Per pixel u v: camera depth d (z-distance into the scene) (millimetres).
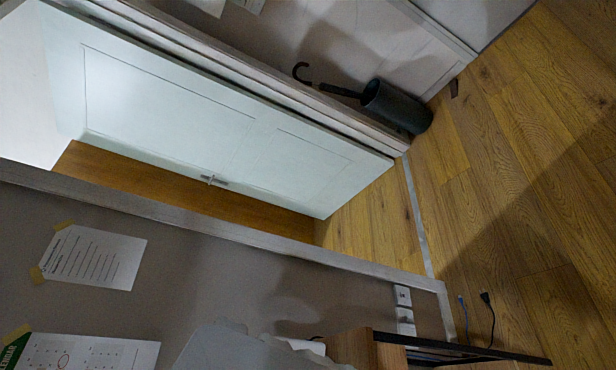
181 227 934
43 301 687
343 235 2346
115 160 2195
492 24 1572
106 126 1840
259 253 1031
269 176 2199
